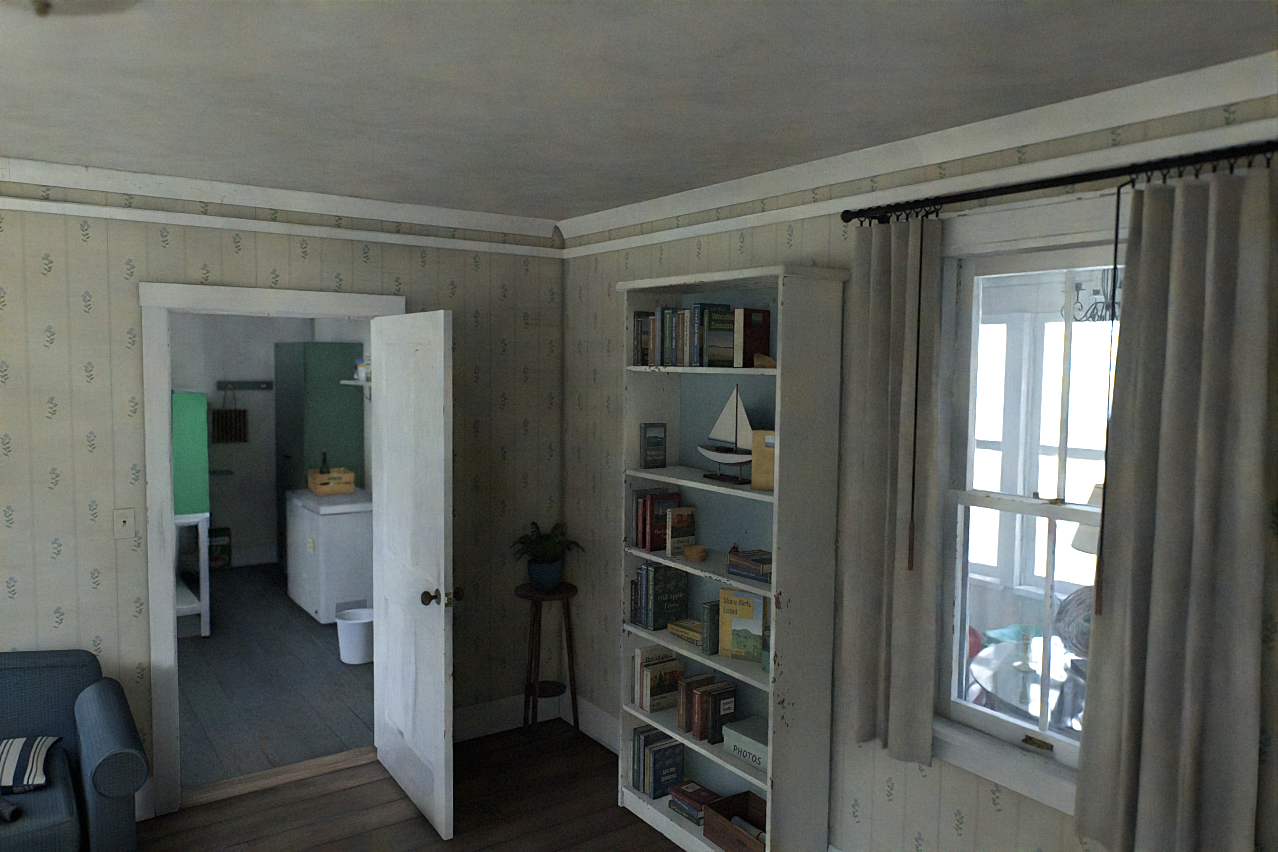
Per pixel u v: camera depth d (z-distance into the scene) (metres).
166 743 3.667
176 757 3.692
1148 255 2.110
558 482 4.671
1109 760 2.263
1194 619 2.041
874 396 2.798
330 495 6.647
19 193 3.286
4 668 3.180
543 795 3.885
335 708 4.818
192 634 6.038
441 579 3.434
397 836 3.536
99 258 3.442
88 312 3.432
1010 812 2.627
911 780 2.915
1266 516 2.070
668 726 3.537
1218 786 2.096
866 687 2.860
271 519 8.216
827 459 3.085
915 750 2.726
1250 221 1.936
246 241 3.737
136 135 2.870
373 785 3.955
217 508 7.948
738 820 3.420
